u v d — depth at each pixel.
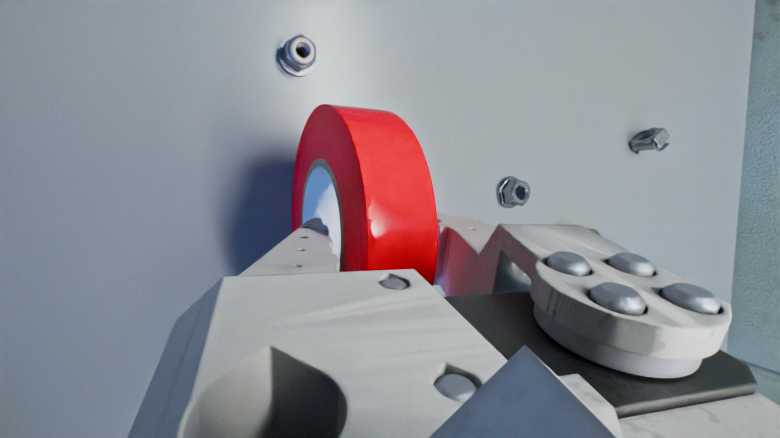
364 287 0.051
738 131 0.287
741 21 0.271
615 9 0.214
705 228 0.284
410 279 0.055
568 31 0.201
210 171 0.136
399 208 0.088
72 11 0.114
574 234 0.069
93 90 0.119
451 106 0.175
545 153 0.204
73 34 0.115
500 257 0.071
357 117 0.098
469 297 0.060
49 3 0.112
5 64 0.109
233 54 0.134
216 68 0.132
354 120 0.096
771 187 0.343
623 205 0.239
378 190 0.087
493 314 0.055
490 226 0.113
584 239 0.067
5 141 0.111
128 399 0.133
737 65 0.276
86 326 0.125
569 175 0.214
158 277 0.133
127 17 0.120
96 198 0.122
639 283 0.051
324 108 0.108
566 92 0.206
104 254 0.125
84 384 0.127
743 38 0.275
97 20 0.117
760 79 0.341
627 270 0.054
